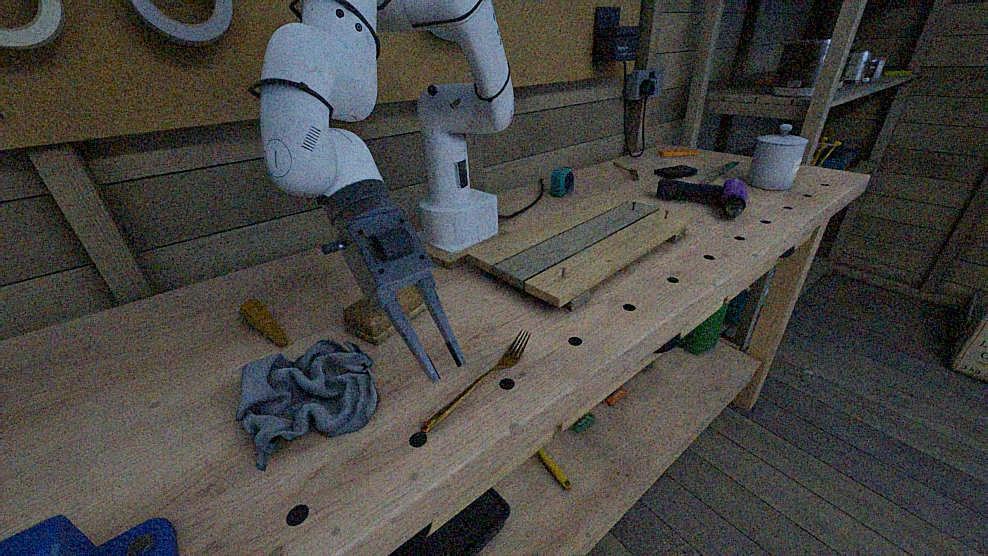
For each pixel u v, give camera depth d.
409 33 0.784
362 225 0.442
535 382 0.475
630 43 1.074
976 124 1.782
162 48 0.580
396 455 0.397
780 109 1.327
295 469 0.389
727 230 0.821
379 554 0.353
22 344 0.586
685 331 0.793
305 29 0.391
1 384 0.513
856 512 1.184
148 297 0.689
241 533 0.338
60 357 0.555
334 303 0.645
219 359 0.537
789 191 1.006
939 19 1.702
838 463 1.320
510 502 1.008
